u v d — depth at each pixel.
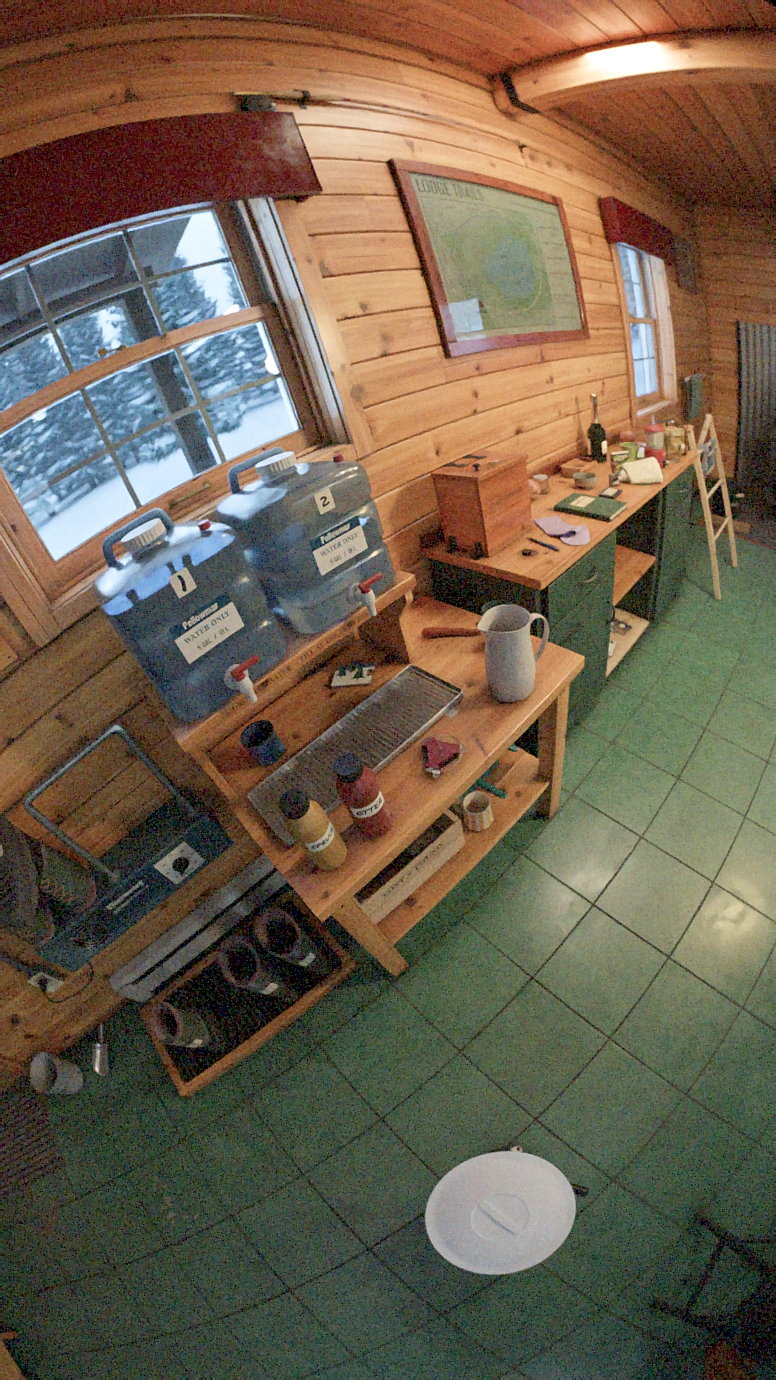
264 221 0.631
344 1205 0.798
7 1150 0.912
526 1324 0.391
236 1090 1.118
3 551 0.665
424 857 1.188
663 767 1.534
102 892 1.018
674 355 1.939
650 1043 0.921
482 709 1.034
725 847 1.235
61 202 0.317
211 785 1.274
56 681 0.866
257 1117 1.043
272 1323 0.481
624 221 1.072
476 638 1.221
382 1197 0.803
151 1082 1.163
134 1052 1.253
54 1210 0.740
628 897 1.257
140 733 1.062
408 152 0.619
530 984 1.172
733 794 1.349
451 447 1.279
